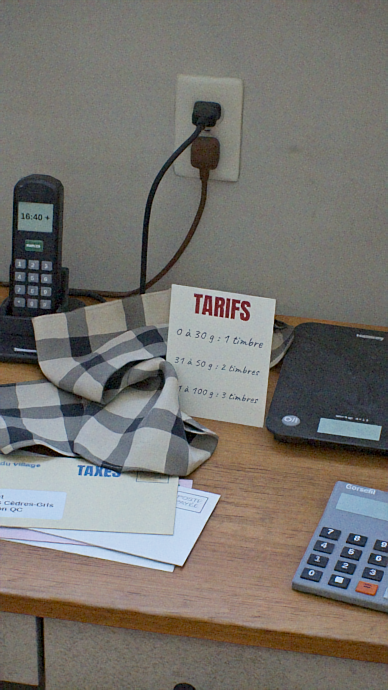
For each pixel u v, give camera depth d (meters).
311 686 1.360
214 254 1.736
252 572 1.372
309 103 1.626
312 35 1.588
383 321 1.743
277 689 1.368
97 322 1.646
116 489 1.457
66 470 1.479
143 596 1.341
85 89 1.660
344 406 1.554
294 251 1.717
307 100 1.625
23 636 1.386
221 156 1.668
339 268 1.719
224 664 1.363
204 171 1.661
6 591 1.343
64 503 1.437
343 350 1.641
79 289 1.758
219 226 1.717
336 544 1.388
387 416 1.542
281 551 1.397
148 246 1.744
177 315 1.537
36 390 1.594
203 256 1.739
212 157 1.649
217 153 1.649
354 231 1.693
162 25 1.609
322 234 1.701
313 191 1.677
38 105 1.678
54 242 1.625
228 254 1.733
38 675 1.409
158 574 1.366
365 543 1.387
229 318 1.526
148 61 1.632
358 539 1.389
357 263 1.712
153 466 1.469
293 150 1.656
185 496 1.453
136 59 1.633
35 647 1.390
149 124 1.669
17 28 1.637
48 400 1.580
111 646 1.374
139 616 1.330
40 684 2.115
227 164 1.671
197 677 1.376
